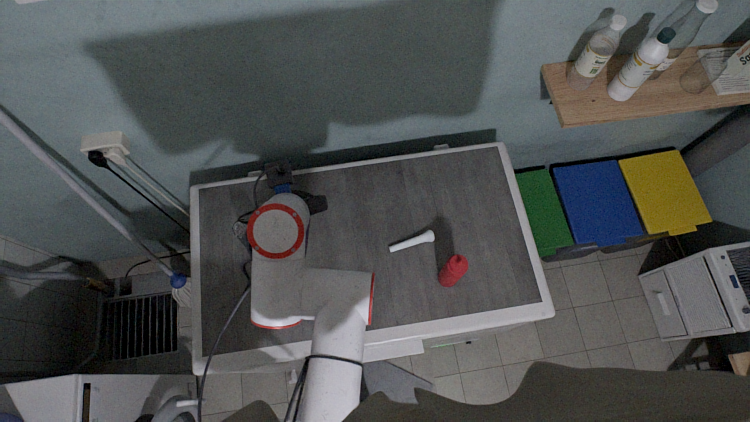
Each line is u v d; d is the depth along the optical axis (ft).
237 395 6.150
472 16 3.175
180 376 5.669
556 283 6.695
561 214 5.593
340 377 1.841
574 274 6.743
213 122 3.897
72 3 2.539
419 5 3.001
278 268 1.985
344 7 2.916
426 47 3.416
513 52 3.635
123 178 4.216
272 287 1.998
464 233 4.049
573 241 5.624
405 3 2.965
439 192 4.195
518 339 6.406
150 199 5.116
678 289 5.859
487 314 3.792
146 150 4.139
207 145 4.232
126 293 7.112
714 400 0.806
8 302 5.278
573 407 0.998
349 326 1.946
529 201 5.658
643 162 5.853
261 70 3.365
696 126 5.598
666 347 6.350
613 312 6.535
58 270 6.291
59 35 2.736
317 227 4.075
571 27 3.447
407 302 3.828
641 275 6.595
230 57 3.180
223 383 6.206
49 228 5.410
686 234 6.737
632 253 6.856
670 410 0.791
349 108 4.033
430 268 3.934
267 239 1.938
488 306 3.813
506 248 3.997
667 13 3.451
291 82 3.556
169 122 3.790
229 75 3.358
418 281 3.893
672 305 6.000
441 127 4.623
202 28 2.886
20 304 5.467
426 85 3.885
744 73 3.713
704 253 5.297
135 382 4.568
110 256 6.714
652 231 5.507
